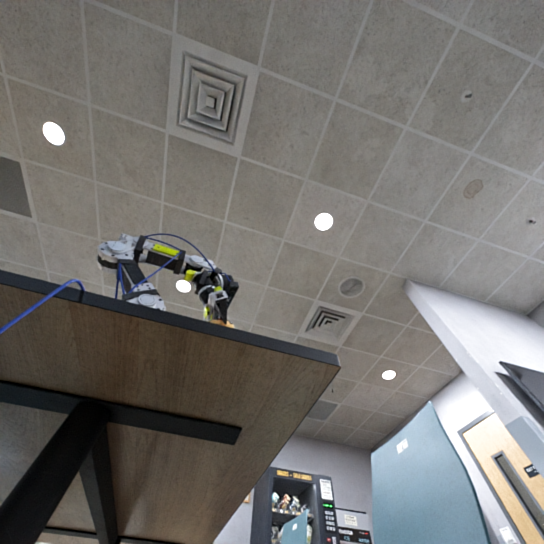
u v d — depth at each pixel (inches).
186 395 19.89
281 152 79.96
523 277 101.58
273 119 75.19
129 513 37.02
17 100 74.93
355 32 64.30
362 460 176.45
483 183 82.77
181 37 65.98
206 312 29.23
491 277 102.14
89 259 104.33
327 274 104.18
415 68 67.69
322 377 18.04
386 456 28.91
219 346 16.65
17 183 88.42
